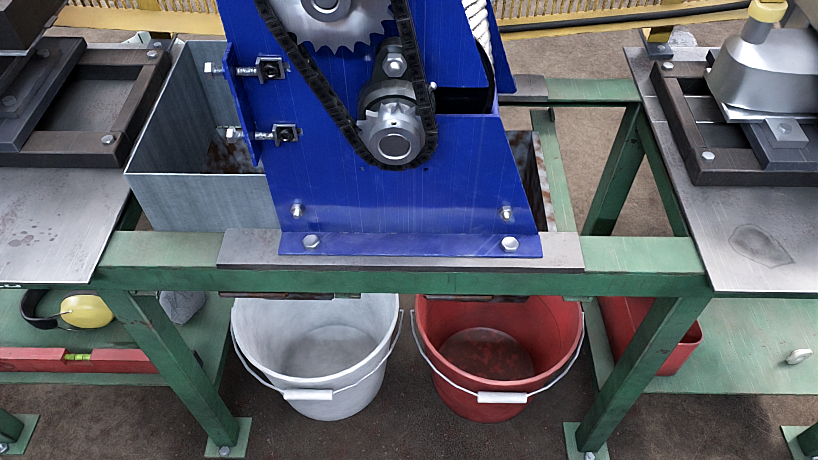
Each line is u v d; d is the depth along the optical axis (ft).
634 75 2.736
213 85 2.616
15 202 2.234
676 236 2.301
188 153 2.468
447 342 4.123
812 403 3.848
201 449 3.670
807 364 3.331
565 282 2.099
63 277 2.010
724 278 1.997
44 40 2.676
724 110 2.290
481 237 2.098
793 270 2.017
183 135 2.414
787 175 2.215
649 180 5.159
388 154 1.556
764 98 2.206
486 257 2.056
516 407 3.515
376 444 3.686
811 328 3.479
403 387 3.928
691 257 2.079
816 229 2.134
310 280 2.118
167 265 2.065
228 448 3.634
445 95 1.678
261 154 1.816
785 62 2.117
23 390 3.927
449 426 3.757
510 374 3.972
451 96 1.681
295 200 1.982
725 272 2.013
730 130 2.483
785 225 2.146
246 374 3.993
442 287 2.139
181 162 2.397
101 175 2.326
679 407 3.833
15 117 2.320
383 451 3.658
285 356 4.037
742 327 3.485
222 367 3.426
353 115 1.688
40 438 3.720
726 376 3.286
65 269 2.032
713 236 2.115
